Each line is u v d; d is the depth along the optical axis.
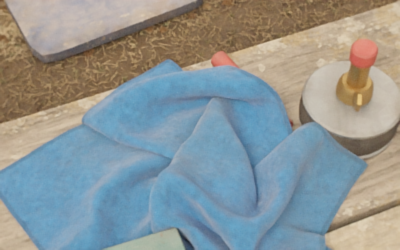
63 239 0.621
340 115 0.665
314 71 0.700
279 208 0.605
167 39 1.707
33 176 0.672
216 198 0.612
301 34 0.785
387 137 0.667
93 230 0.615
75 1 1.734
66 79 1.630
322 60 0.761
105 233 0.622
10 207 0.651
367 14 0.803
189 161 0.642
